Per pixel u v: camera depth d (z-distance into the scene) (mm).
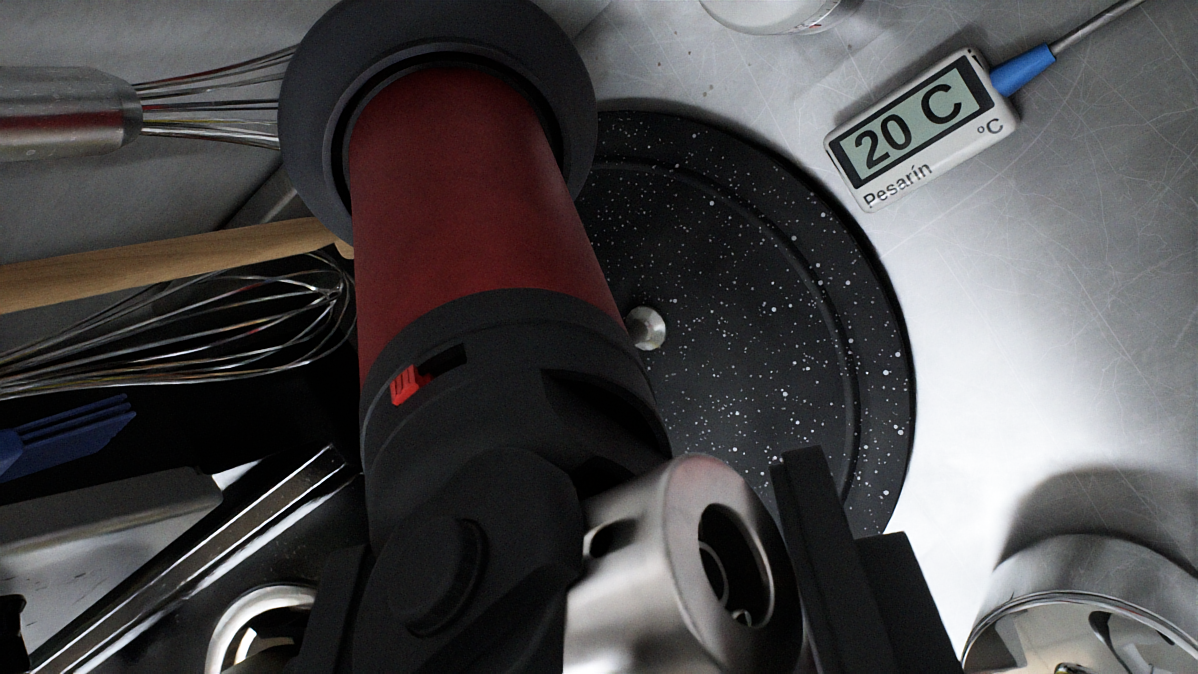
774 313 430
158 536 512
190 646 736
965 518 435
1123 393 393
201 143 394
